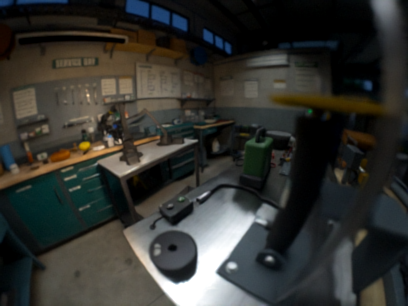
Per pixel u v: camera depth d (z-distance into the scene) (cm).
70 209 88.8
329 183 16.4
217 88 306.6
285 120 223.0
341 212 10.3
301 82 179.1
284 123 226.0
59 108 103.4
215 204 45.4
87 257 78.9
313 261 10.2
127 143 95.5
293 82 189.3
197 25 234.2
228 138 328.7
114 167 82.1
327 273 14.8
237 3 209.8
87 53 109.8
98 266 74.0
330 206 11.8
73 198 91.3
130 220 110.5
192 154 226.7
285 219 17.6
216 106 325.1
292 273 17.5
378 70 234.3
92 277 62.8
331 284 12.2
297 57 166.6
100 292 53.4
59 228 78.6
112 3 100.9
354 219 6.1
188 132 205.2
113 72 145.0
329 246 8.4
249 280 18.6
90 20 96.6
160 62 194.3
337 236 7.8
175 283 19.9
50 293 34.2
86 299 44.2
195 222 37.7
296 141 15.7
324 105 8.9
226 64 268.5
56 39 58.5
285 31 258.7
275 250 20.3
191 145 135.1
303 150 14.1
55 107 99.3
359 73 298.4
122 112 89.9
